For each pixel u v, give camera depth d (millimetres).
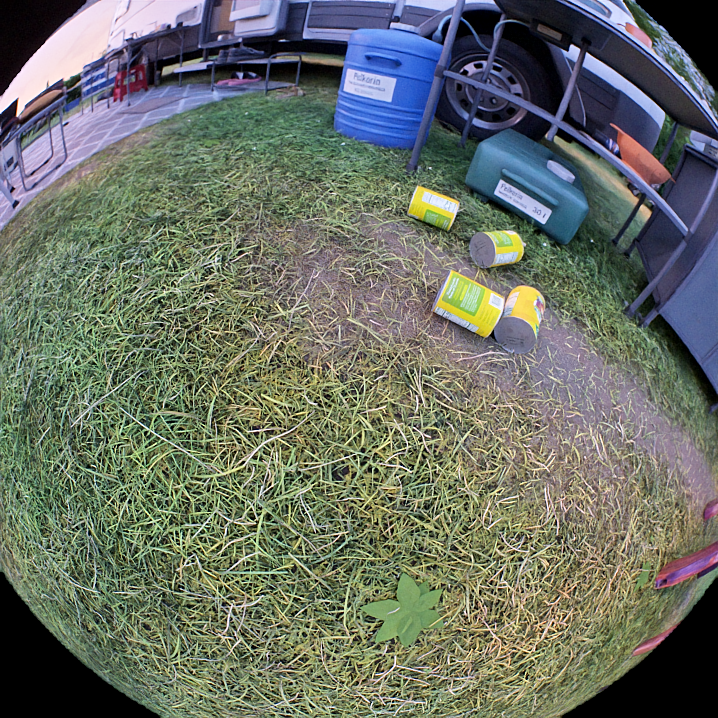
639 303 621
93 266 442
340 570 259
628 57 268
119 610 149
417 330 489
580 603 235
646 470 391
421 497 340
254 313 453
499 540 315
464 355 483
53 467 227
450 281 466
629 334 629
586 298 651
